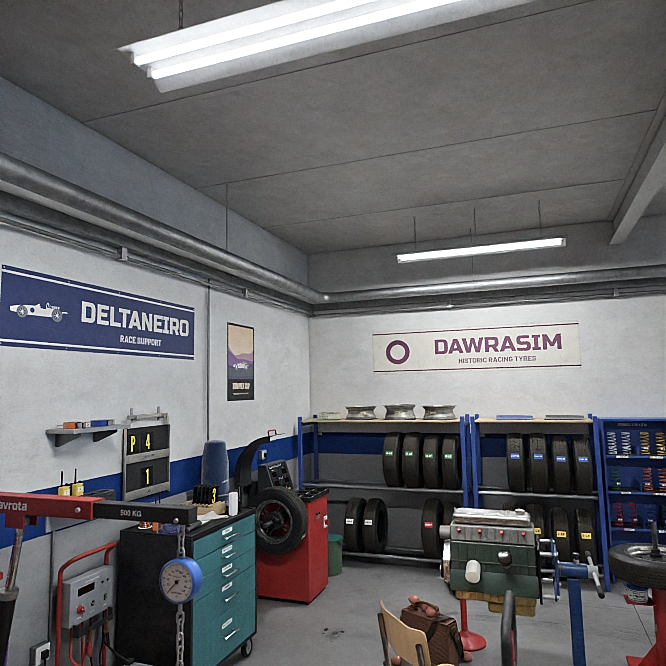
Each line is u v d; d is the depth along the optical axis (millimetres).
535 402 5644
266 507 4860
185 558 1938
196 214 4473
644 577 3283
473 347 5913
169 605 3172
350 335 6419
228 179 4287
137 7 2353
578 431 5478
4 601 2164
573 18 2483
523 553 2874
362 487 5696
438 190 4623
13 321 2821
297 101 3148
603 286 5444
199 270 4292
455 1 1823
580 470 4906
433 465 5360
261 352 5411
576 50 2722
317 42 2007
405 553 5939
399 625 2452
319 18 1902
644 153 3939
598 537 5277
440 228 5735
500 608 2894
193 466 4228
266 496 4681
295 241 6121
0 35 2517
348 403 6343
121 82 2918
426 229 5761
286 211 5085
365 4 1837
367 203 4911
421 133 3577
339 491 6273
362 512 6098
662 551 3478
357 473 6221
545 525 5495
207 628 3264
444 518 5331
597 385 5460
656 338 5323
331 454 6351
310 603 4690
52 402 3024
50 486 2978
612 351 5444
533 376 5676
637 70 2907
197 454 4287
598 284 5462
